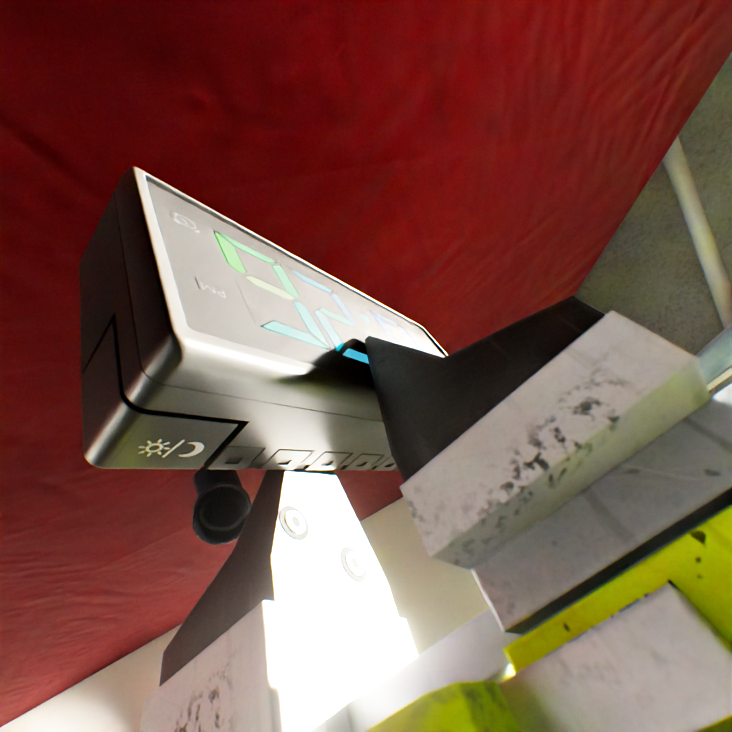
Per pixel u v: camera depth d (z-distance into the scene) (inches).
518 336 2.29
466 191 10.47
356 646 2.81
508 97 9.01
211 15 5.42
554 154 11.27
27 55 4.81
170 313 2.22
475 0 7.11
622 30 9.36
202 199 7.09
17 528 10.65
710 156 27.33
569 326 2.08
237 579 3.02
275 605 2.57
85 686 22.13
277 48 6.07
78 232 6.43
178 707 2.59
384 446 4.32
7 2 4.45
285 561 2.90
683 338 32.80
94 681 22.31
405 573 27.44
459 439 2.09
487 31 7.64
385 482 25.79
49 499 10.50
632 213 32.88
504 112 9.26
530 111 9.66
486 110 8.95
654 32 9.94
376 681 2.73
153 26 5.20
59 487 10.38
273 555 2.86
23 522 10.61
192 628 3.07
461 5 7.04
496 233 12.53
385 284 11.46
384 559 27.94
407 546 28.67
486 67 8.18
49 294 6.87
